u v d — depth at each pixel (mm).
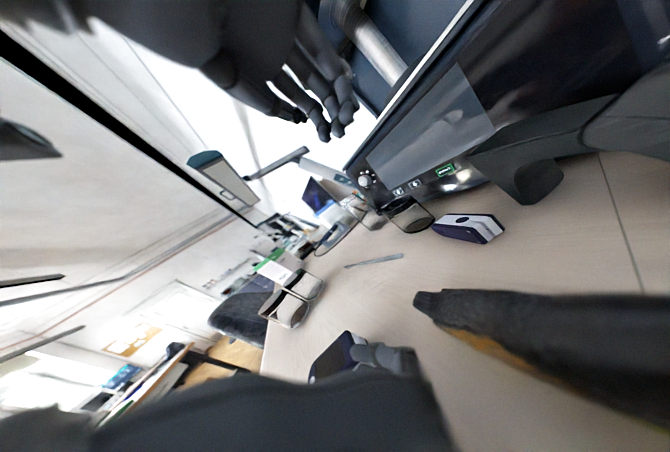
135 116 1378
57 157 66
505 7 116
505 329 53
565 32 107
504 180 130
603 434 50
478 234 133
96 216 1909
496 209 166
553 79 121
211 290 3856
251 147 1334
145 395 984
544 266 97
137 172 1798
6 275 1775
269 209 3670
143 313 3296
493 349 57
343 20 230
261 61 78
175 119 1572
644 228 82
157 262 3495
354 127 663
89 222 1913
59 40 886
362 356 89
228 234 4240
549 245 105
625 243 82
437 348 99
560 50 112
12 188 1243
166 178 2127
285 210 2839
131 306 3242
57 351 2669
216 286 3908
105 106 1211
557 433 55
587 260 87
